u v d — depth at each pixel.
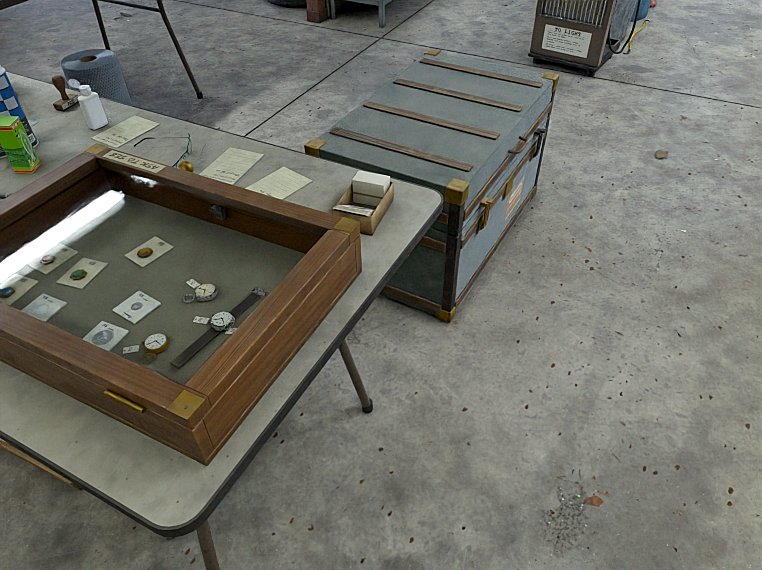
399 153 1.686
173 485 0.697
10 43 3.729
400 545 1.376
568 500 1.451
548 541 1.378
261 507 1.449
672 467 1.512
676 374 1.731
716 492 1.461
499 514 1.428
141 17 4.047
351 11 4.075
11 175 1.205
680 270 2.065
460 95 1.937
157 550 1.376
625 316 1.906
